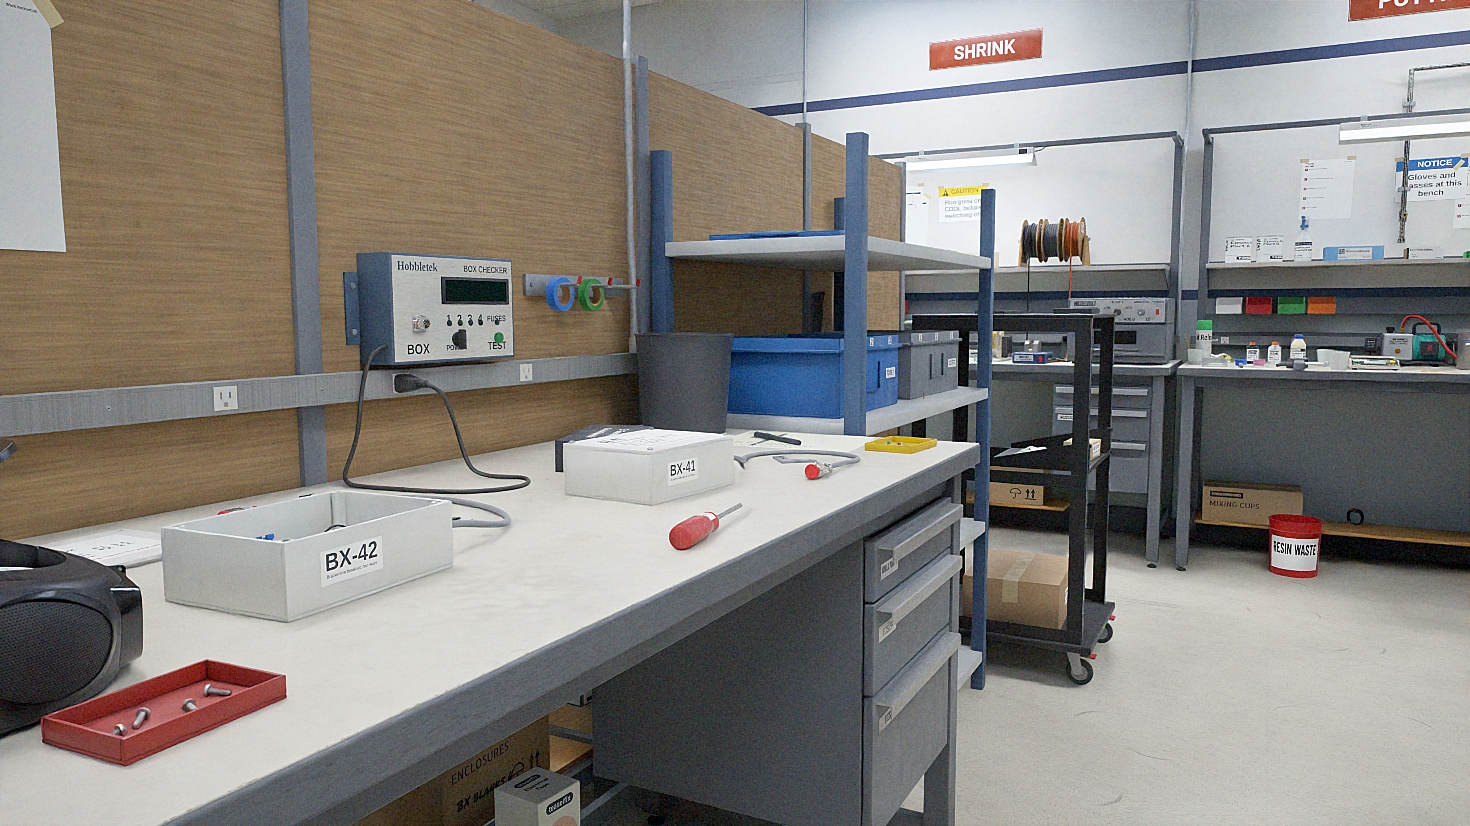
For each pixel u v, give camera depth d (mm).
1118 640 3517
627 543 1092
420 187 1644
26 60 1118
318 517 1024
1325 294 4707
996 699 2988
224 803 525
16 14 1108
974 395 2836
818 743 1570
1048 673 3200
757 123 2699
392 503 1017
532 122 1884
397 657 734
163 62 1257
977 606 3043
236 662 725
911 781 1716
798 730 1585
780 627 1584
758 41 5944
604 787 2310
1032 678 3157
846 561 1521
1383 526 4597
